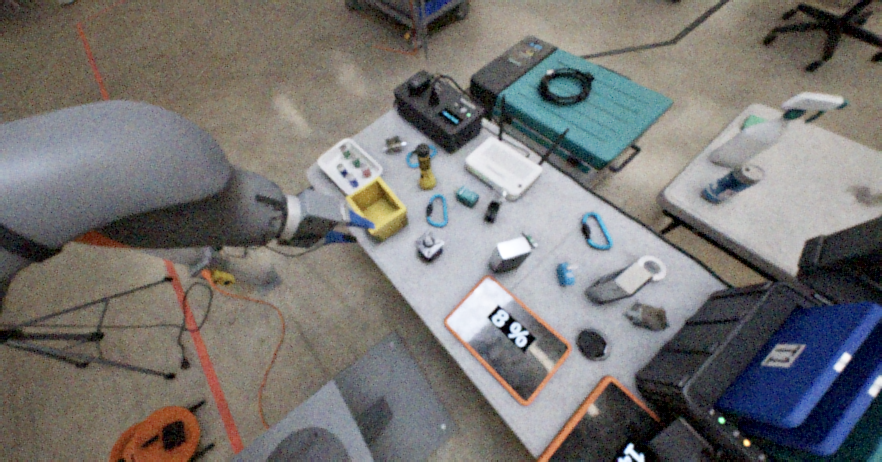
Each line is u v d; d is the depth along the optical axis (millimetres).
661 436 433
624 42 1941
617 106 1090
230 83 2383
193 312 1501
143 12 3250
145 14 3219
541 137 1165
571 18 2133
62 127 167
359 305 1392
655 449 424
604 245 615
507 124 1279
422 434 1117
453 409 1149
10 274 153
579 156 1075
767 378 371
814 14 1688
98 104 189
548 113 1122
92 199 169
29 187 151
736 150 781
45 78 2879
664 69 1785
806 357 356
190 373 1362
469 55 2109
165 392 1339
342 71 2240
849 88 1542
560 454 471
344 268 1491
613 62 1873
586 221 644
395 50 2262
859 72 1577
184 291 1564
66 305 1632
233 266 1252
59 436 1318
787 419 314
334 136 1933
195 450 1214
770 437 345
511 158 719
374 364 1253
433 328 600
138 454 971
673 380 424
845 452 309
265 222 303
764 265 727
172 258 996
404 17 2030
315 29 2571
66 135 166
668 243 610
